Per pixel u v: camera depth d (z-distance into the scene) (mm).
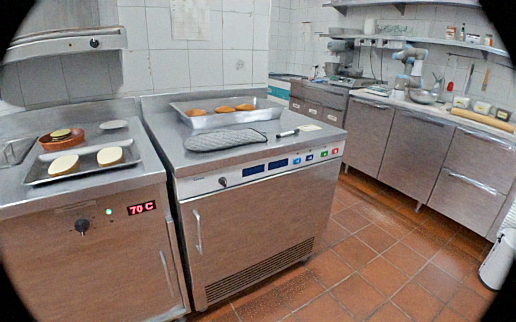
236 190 875
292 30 3672
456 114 1551
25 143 856
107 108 1122
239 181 873
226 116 1068
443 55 2012
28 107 959
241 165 848
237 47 1384
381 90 2058
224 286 1120
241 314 1183
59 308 705
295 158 979
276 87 3285
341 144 1109
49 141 860
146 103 1212
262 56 1492
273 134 1015
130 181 656
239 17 1316
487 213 1437
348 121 2347
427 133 1723
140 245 786
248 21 1352
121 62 956
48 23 809
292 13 3554
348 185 2391
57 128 1019
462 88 1941
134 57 1129
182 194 769
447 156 1626
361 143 2271
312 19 3276
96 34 664
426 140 1740
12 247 544
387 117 1985
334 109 2427
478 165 1451
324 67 2769
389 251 1595
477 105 1703
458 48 1881
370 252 1589
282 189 1008
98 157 717
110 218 677
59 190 575
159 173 693
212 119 1043
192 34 1224
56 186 591
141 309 902
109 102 1117
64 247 632
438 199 1739
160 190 765
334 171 1157
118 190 647
